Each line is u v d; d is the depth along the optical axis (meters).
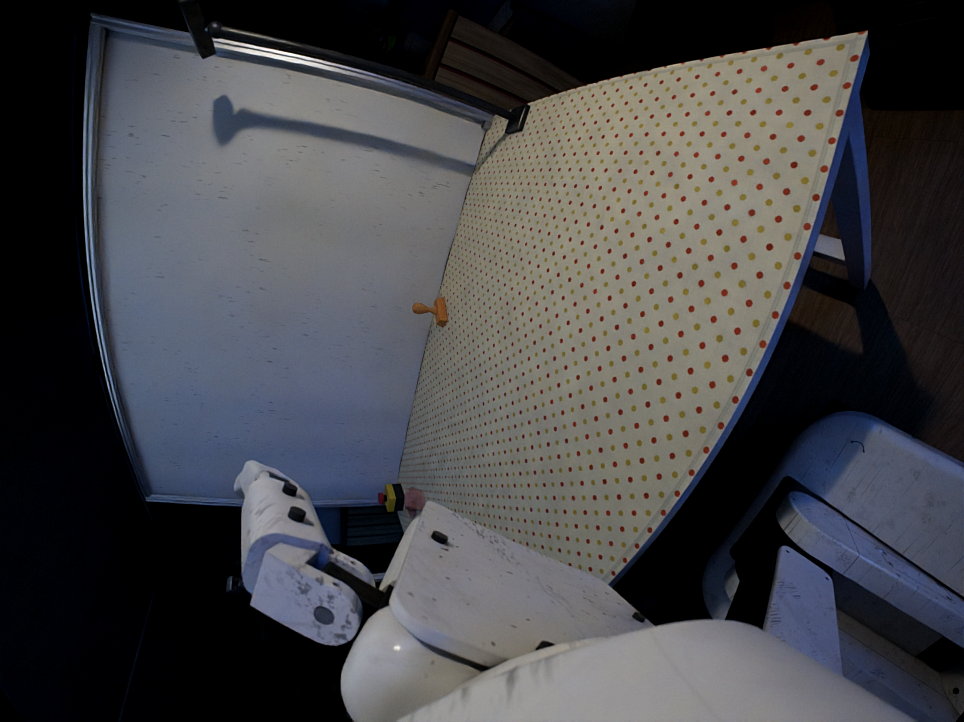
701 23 0.742
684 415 0.285
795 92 0.172
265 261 0.646
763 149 0.208
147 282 0.521
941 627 0.169
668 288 0.309
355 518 1.505
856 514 0.317
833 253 0.466
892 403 0.459
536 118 0.531
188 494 0.774
